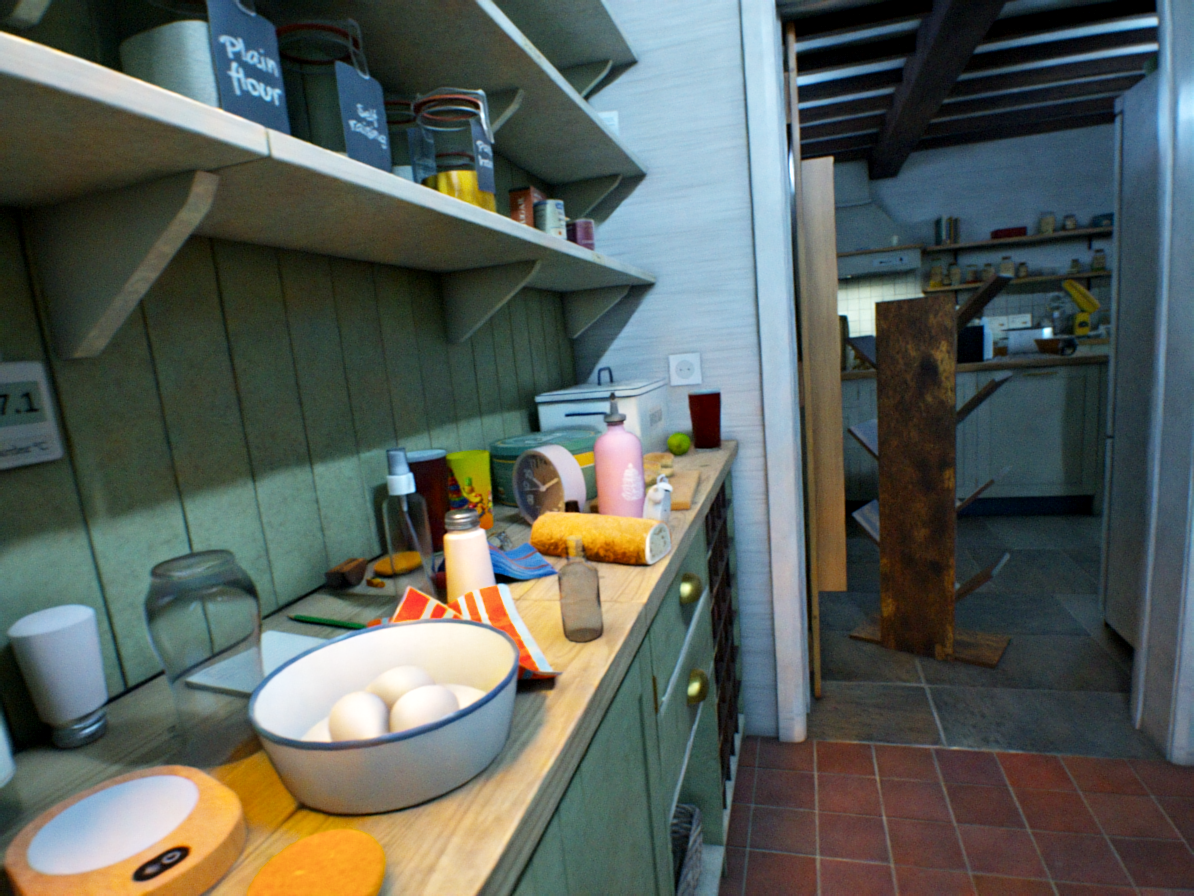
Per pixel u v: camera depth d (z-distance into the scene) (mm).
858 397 3965
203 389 715
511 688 468
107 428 611
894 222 6021
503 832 392
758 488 1844
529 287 1608
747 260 1735
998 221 5791
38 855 369
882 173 5754
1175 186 1552
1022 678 2148
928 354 2159
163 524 663
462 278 1197
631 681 757
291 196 596
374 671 563
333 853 364
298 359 856
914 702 2078
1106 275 5627
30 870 357
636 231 1799
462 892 349
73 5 585
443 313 1215
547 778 449
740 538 1885
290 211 650
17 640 496
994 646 2340
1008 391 3746
